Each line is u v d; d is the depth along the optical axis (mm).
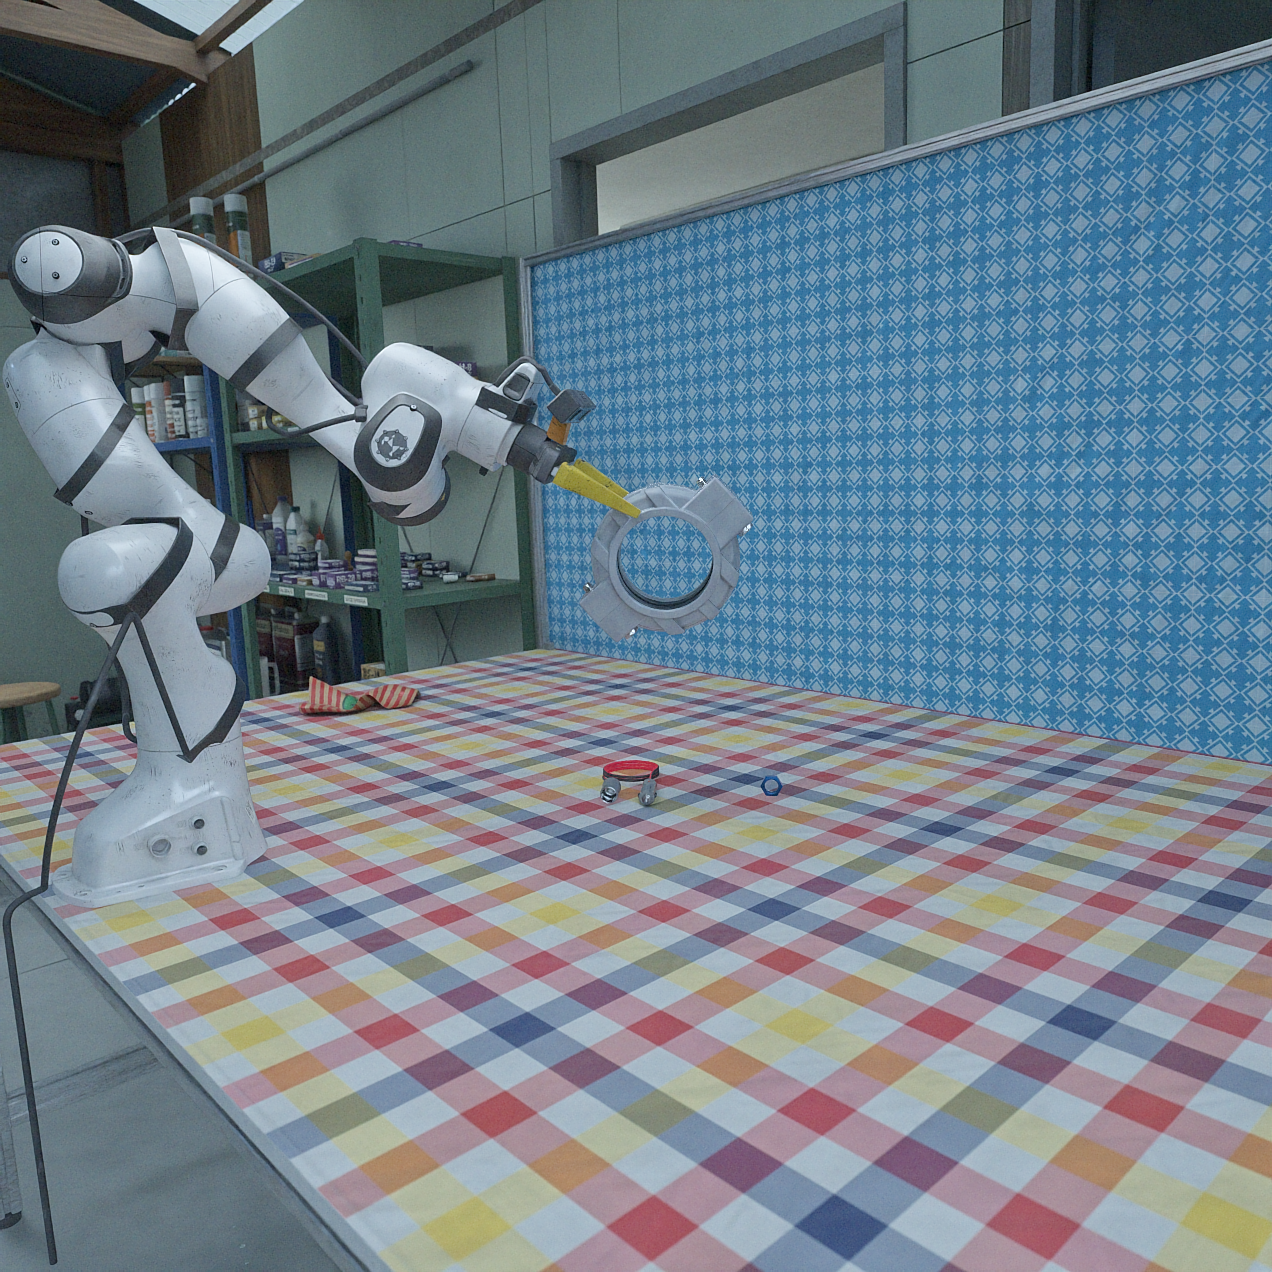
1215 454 1398
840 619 1892
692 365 2077
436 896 1071
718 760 1526
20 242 1090
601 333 2261
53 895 1112
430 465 1160
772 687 2011
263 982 900
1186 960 878
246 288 1163
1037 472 1583
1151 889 1022
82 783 1531
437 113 2814
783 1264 561
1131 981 847
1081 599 1559
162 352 4137
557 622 2513
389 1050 786
